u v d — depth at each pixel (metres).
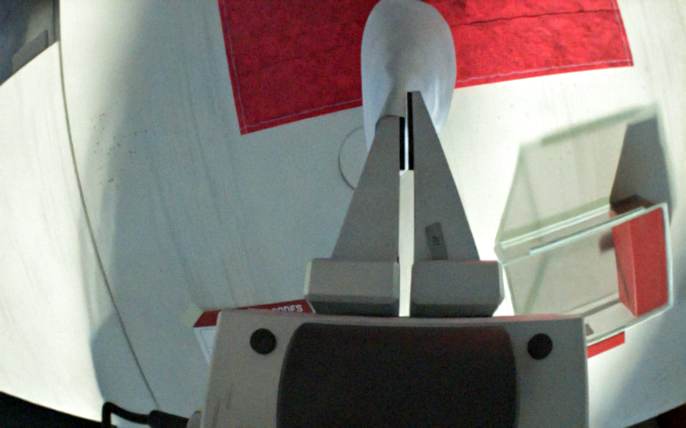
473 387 0.068
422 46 0.188
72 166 0.455
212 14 0.380
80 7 0.405
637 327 0.366
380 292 0.101
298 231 0.414
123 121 0.425
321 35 0.363
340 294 0.102
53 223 0.484
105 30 0.405
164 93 0.408
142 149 0.428
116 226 0.458
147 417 0.101
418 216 0.118
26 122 0.460
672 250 0.340
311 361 0.076
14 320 0.566
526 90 0.343
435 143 0.135
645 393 0.379
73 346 0.533
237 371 0.090
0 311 0.575
